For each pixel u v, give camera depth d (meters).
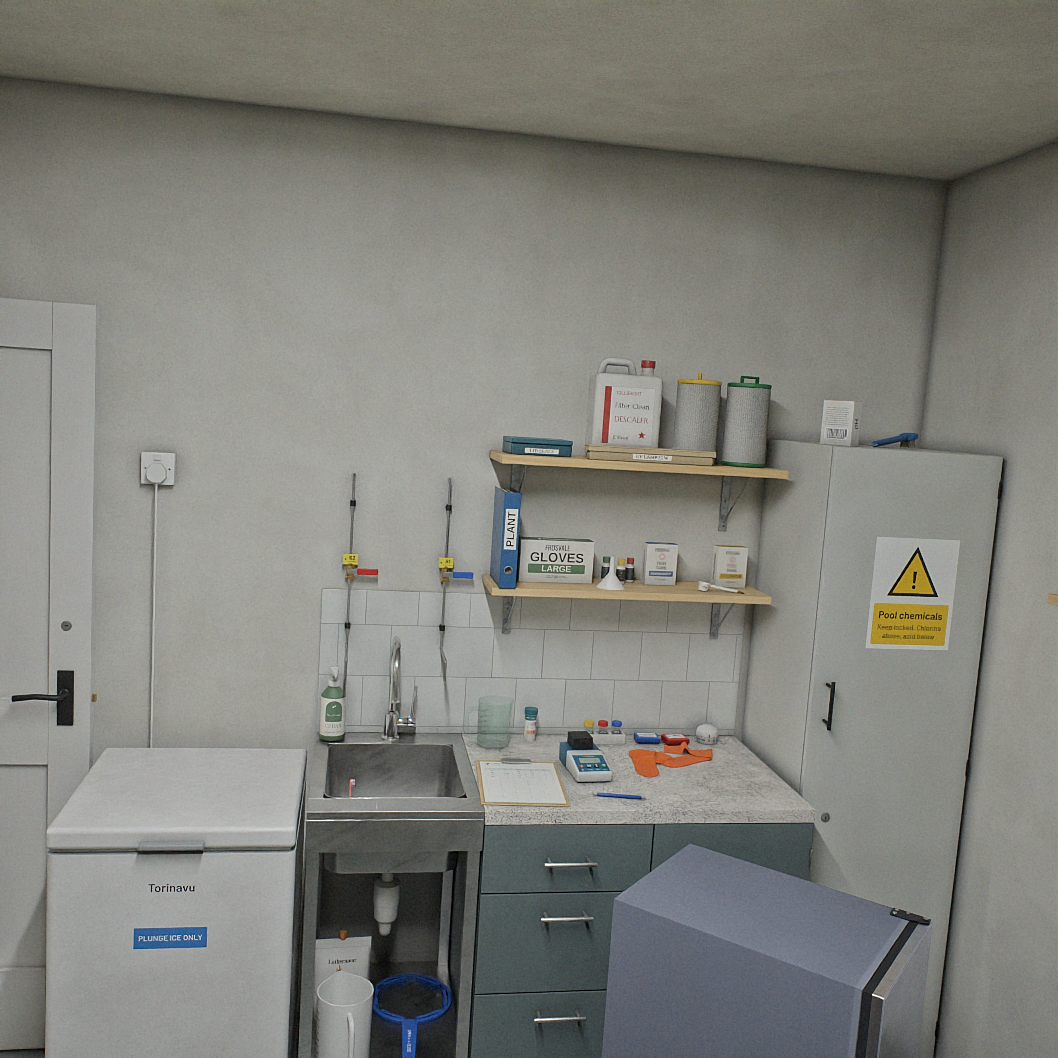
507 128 2.786
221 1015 2.362
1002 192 2.796
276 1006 2.381
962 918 2.830
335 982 2.640
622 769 2.798
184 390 2.774
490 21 2.017
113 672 2.835
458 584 2.965
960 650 2.764
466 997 2.511
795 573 2.837
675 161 2.918
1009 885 2.639
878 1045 1.881
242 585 2.864
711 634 3.105
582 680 3.059
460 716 3.011
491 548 2.932
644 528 3.037
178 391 2.772
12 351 2.597
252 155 2.729
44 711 2.706
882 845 2.798
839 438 2.753
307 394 2.829
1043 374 2.595
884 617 2.714
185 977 2.337
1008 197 2.769
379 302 2.830
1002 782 2.685
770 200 2.977
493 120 2.716
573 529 3.002
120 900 2.291
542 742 2.982
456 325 2.873
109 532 2.787
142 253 2.714
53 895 2.265
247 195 2.739
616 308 2.942
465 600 2.970
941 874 2.840
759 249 2.990
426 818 2.428
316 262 2.790
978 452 2.852
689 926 2.087
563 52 2.165
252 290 2.771
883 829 2.793
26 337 2.586
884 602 2.709
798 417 3.074
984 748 2.767
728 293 2.991
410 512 2.916
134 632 2.831
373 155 2.780
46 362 2.614
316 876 2.410
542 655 3.029
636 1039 2.175
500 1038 2.529
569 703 3.062
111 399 2.746
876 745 2.757
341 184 2.775
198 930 2.328
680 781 2.735
